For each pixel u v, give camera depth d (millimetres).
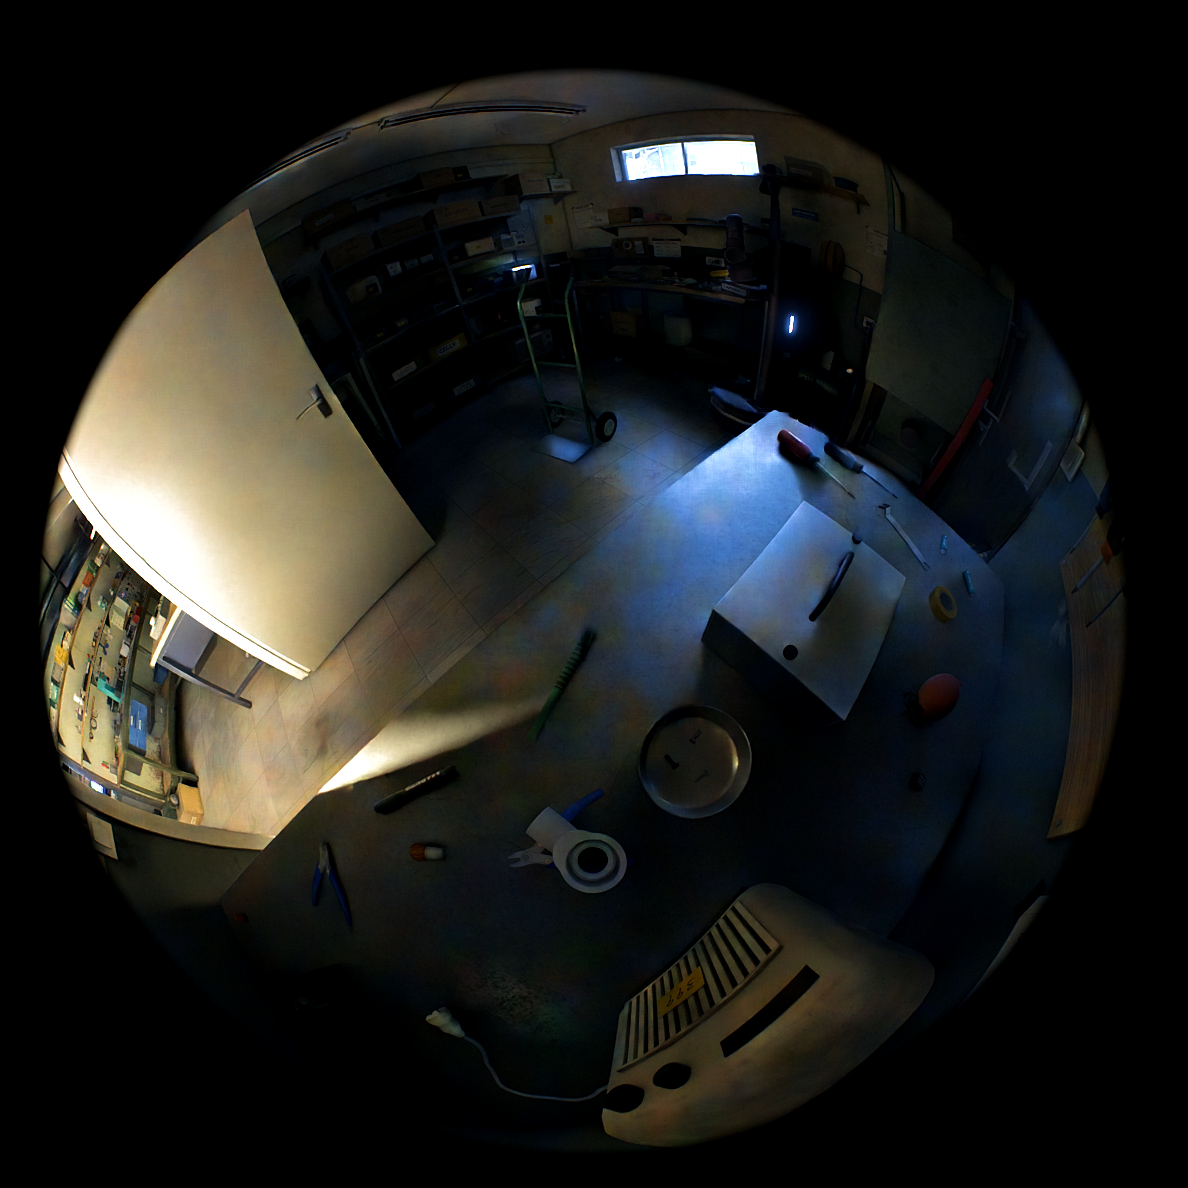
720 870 253
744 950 132
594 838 259
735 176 668
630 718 346
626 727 342
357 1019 115
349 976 185
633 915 243
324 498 1087
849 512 434
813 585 303
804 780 279
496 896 266
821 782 273
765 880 236
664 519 470
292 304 1082
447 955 225
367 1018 129
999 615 283
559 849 254
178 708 1548
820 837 244
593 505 1684
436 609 1517
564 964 218
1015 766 124
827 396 1663
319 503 1079
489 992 197
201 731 1379
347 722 1293
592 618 410
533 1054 136
